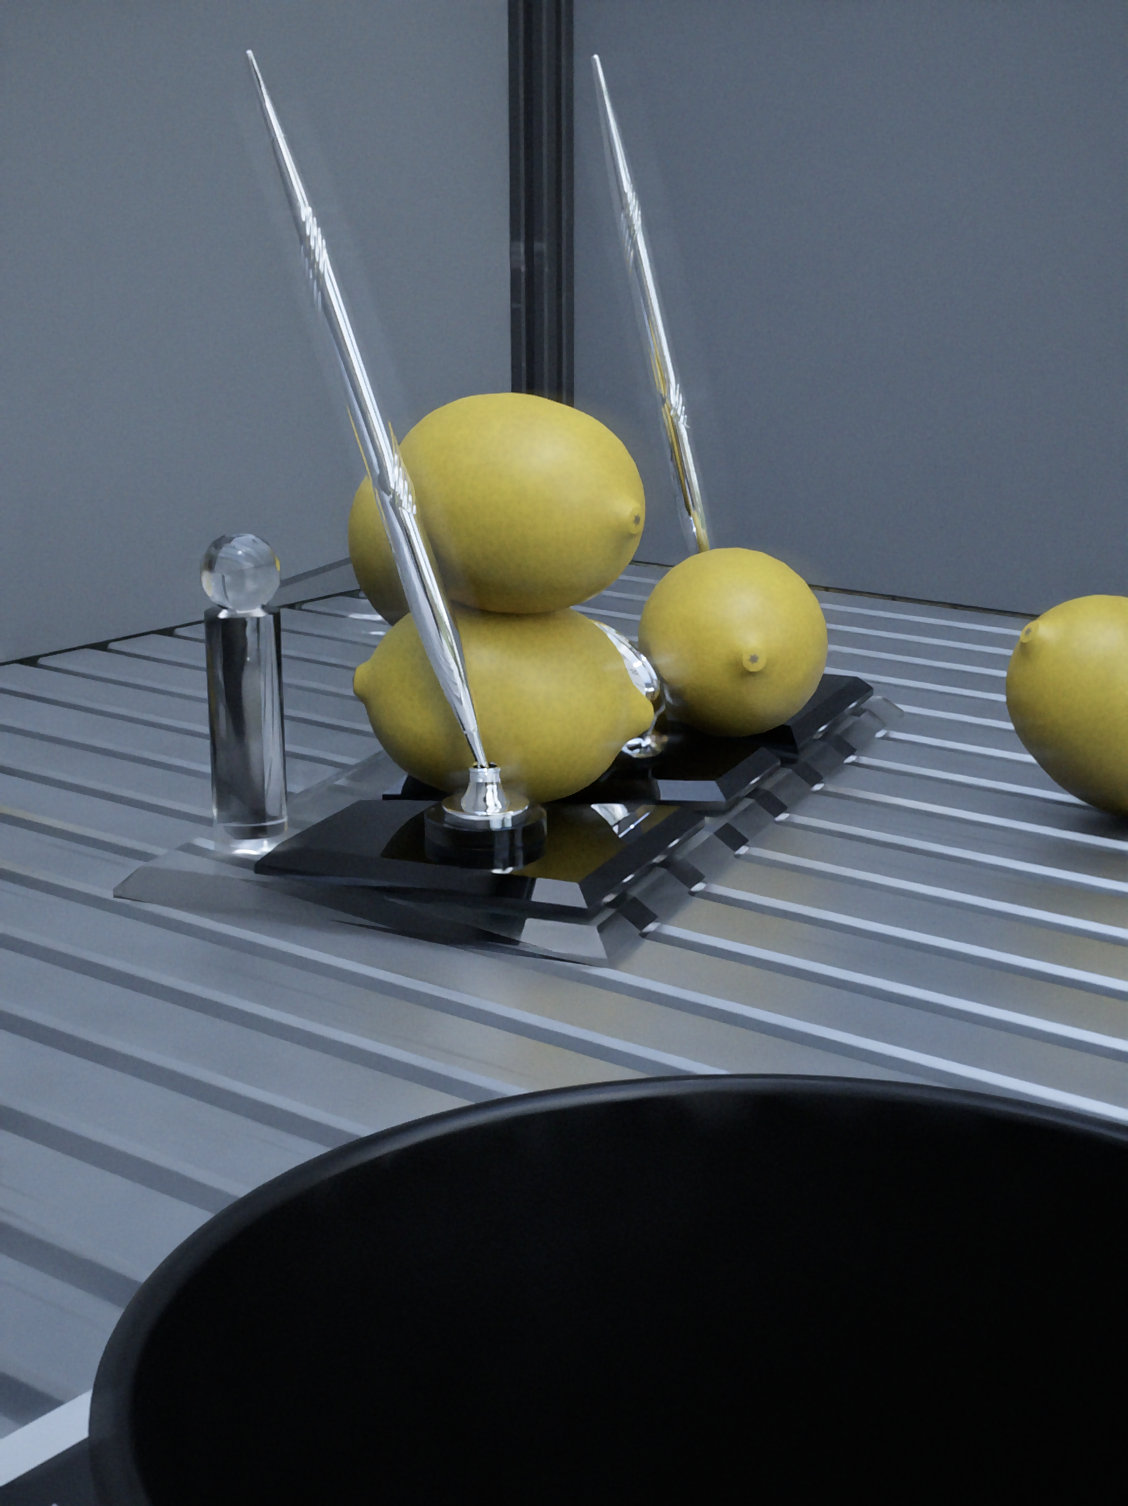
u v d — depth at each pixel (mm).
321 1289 167
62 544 833
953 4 867
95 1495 129
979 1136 177
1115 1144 172
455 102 955
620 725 586
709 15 933
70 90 805
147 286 845
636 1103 180
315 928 548
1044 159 856
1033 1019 492
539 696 571
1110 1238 173
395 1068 476
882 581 936
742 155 937
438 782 587
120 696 775
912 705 759
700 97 944
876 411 922
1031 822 631
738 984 511
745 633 634
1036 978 525
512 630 576
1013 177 865
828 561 950
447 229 964
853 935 542
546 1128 178
